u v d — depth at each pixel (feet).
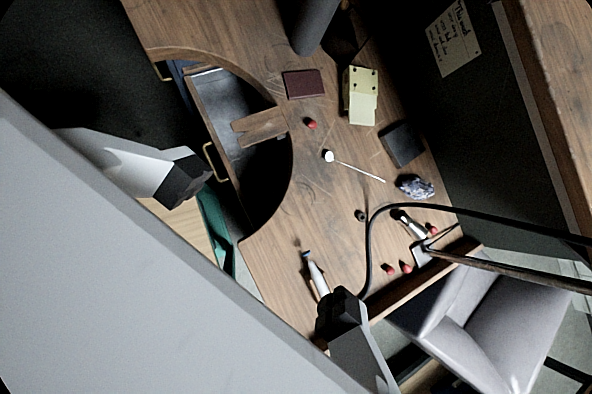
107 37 4.169
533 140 1.493
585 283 1.128
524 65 1.084
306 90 1.846
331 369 0.177
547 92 1.054
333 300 0.338
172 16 1.623
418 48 1.898
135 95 4.253
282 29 1.839
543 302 3.788
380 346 5.445
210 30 1.689
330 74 1.939
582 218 1.129
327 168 1.901
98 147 0.195
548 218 1.599
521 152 1.575
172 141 4.393
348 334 0.305
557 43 1.058
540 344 3.563
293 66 1.853
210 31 1.689
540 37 1.027
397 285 2.043
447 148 2.039
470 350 3.280
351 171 1.960
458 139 1.918
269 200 2.520
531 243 1.761
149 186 0.263
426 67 1.904
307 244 1.832
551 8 1.058
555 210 1.546
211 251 1.545
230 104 2.444
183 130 4.453
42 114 3.876
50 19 3.950
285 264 1.778
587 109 1.101
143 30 1.571
